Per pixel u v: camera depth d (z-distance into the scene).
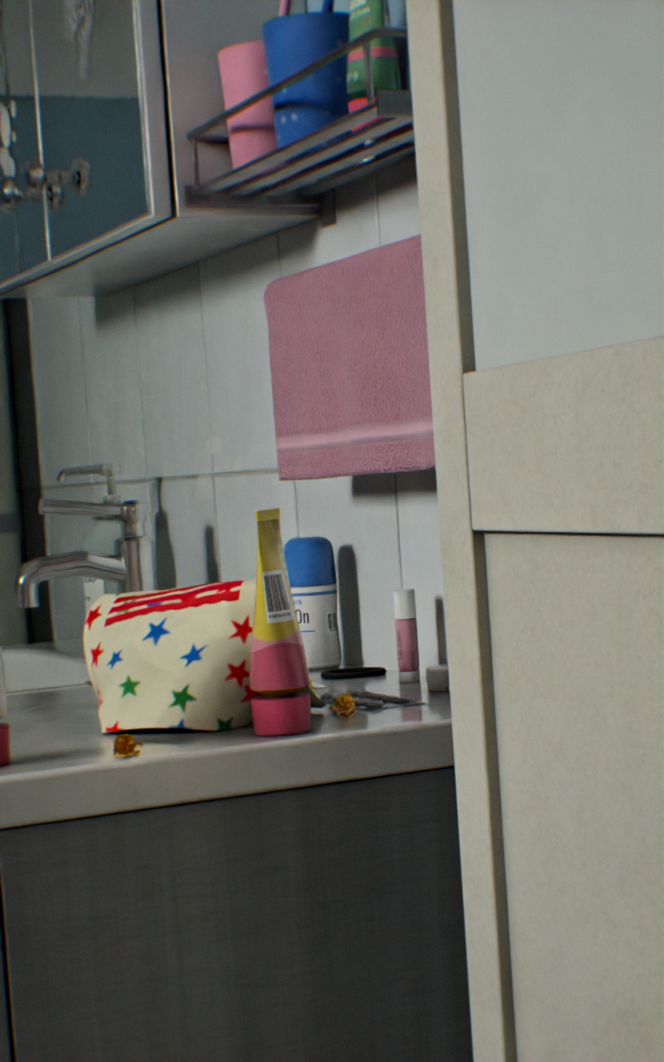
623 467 0.815
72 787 1.080
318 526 1.608
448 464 1.006
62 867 1.083
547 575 0.917
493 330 0.957
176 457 1.919
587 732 0.888
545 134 0.880
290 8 1.532
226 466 1.793
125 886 1.099
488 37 0.932
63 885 1.084
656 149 0.780
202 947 1.120
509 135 0.918
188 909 1.115
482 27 0.938
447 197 0.976
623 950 0.871
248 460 1.741
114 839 1.095
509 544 0.958
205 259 1.796
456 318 0.979
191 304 1.841
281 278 1.483
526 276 0.913
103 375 2.116
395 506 1.471
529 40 0.888
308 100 1.356
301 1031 1.148
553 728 0.925
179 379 1.891
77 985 1.089
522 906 0.981
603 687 0.868
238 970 1.130
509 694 0.974
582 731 0.894
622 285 0.819
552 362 0.874
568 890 0.924
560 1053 0.950
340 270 1.367
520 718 0.963
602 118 0.824
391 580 1.487
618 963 0.877
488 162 0.945
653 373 0.782
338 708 1.238
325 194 1.529
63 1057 1.087
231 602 1.211
